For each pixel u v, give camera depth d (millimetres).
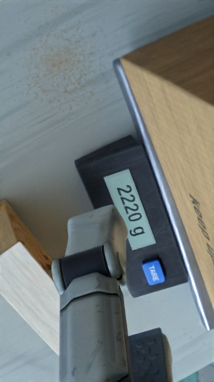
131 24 493
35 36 475
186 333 706
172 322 690
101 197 552
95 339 120
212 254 512
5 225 511
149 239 581
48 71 495
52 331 526
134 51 462
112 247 140
